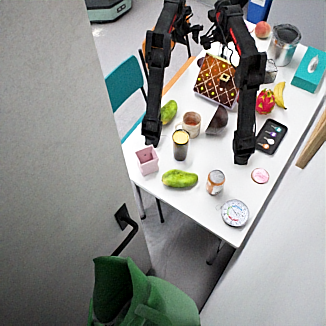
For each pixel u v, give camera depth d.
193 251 1.889
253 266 0.645
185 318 0.416
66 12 0.373
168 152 1.354
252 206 1.239
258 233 0.969
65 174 0.558
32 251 0.602
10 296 0.619
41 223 0.577
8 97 0.368
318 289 0.221
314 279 0.242
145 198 2.047
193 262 1.859
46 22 0.356
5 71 0.345
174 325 0.340
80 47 0.424
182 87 1.522
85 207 0.695
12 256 0.552
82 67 0.449
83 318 1.180
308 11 2.325
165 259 1.868
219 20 1.179
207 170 1.313
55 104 0.442
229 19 1.109
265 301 0.362
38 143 0.455
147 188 1.276
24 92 0.384
